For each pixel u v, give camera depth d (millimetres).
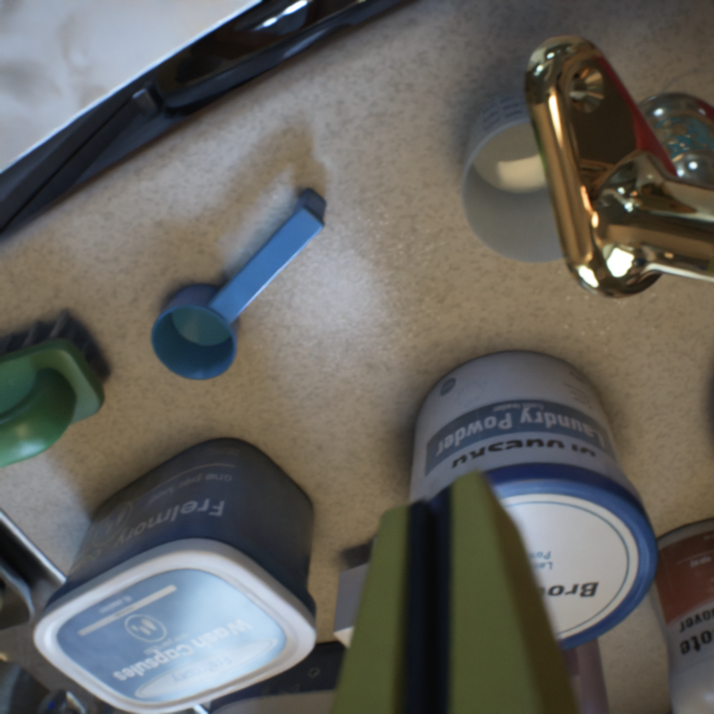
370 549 503
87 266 409
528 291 400
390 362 428
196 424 460
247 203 385
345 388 439
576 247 196
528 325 410
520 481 328
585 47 177
